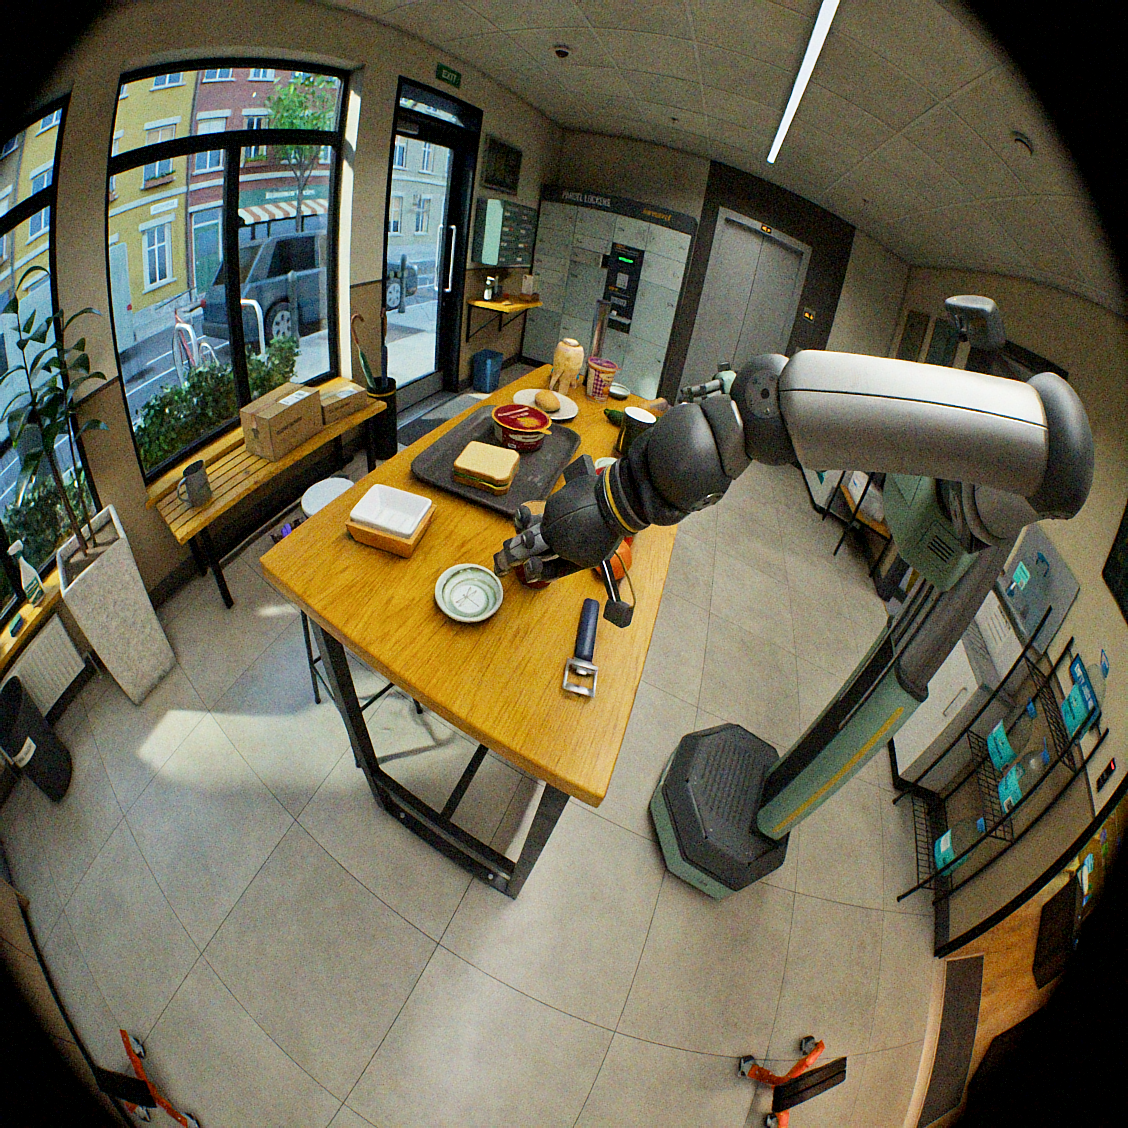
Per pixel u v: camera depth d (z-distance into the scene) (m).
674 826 1.084
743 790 1.104
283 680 1.386
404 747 1.327
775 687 1.759
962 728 0.995
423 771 1.280
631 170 3.352
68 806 0.585
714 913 1.016
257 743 1.176
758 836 0.982
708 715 1.611
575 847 1.174
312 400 1.758
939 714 1.125
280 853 0.943
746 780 1.130
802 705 1.691
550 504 0.374
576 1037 0.729
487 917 0.975
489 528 0.682
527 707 0.459
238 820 0.960
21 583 0.605
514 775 1.331
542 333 4.298
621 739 0.446
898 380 0.174
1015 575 0.874
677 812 1.096
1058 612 0.570
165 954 0.511
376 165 1.745
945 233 1.221
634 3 0.894
